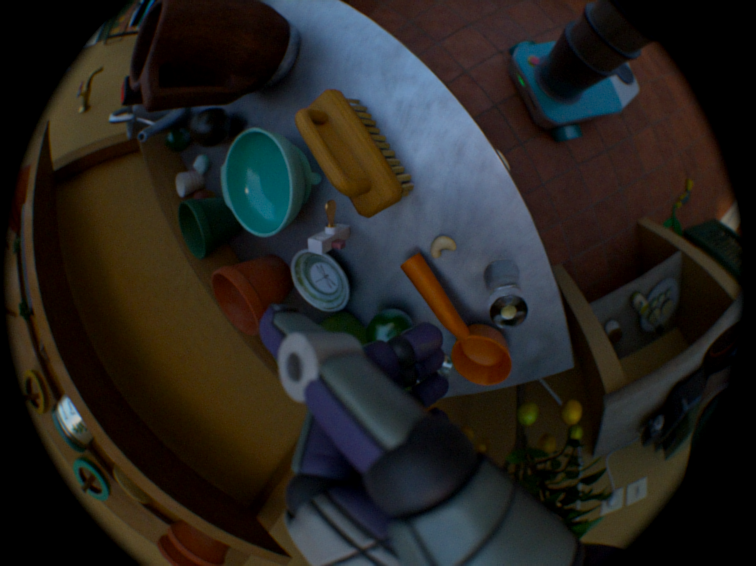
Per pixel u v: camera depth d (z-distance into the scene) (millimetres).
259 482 270
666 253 344
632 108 289
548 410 653
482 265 209
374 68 152
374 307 296
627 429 228
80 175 141
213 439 259
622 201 545
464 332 215
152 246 299
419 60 135
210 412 282
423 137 173
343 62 156
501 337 217
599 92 290
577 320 542
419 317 273
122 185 249
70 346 72
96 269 186
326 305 308
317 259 284
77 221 148
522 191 785
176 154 321
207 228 249
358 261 270
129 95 85
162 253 315
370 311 303
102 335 172
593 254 729
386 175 155
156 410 207
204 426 260
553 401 669
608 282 731
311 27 137
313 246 211
